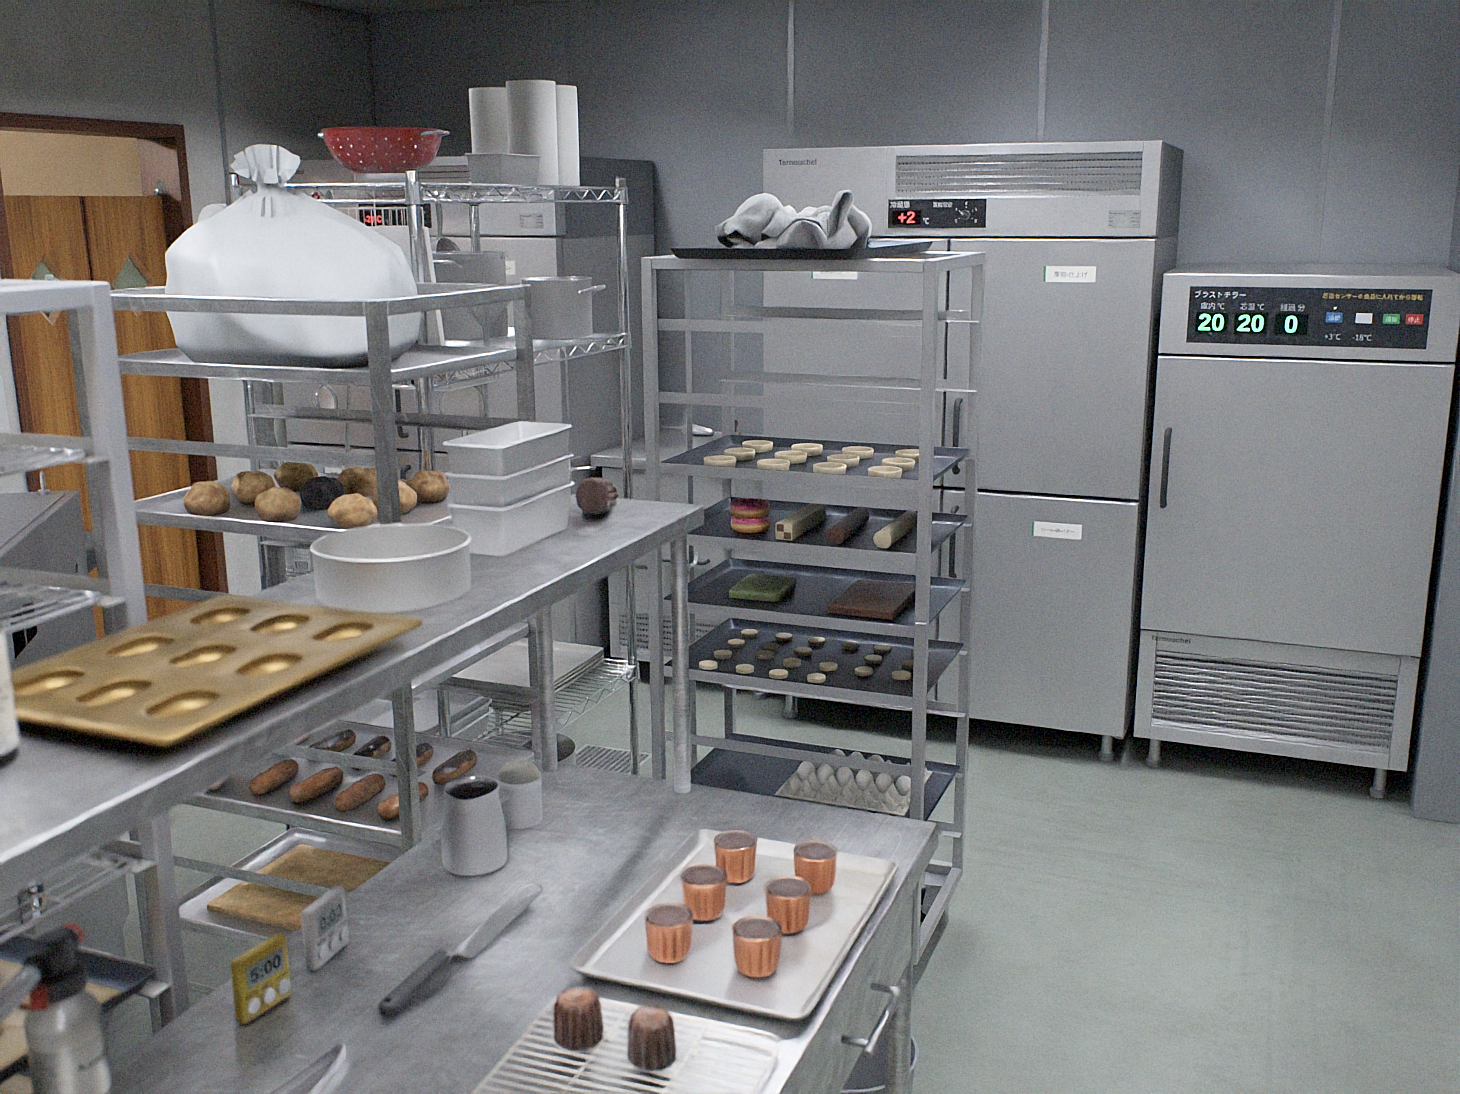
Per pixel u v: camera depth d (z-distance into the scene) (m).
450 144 5.598
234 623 1.418
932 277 2.658
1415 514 3.826
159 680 1.247
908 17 4.814
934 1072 2.831
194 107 4.769
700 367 5.404
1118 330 4.015
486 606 1.536
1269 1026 2.982
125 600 1.486
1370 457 3.837
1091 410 4.095
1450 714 3.888
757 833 1.993
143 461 4.764
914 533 3.092
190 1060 1.470
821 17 4.926
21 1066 1.426
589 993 1.474
